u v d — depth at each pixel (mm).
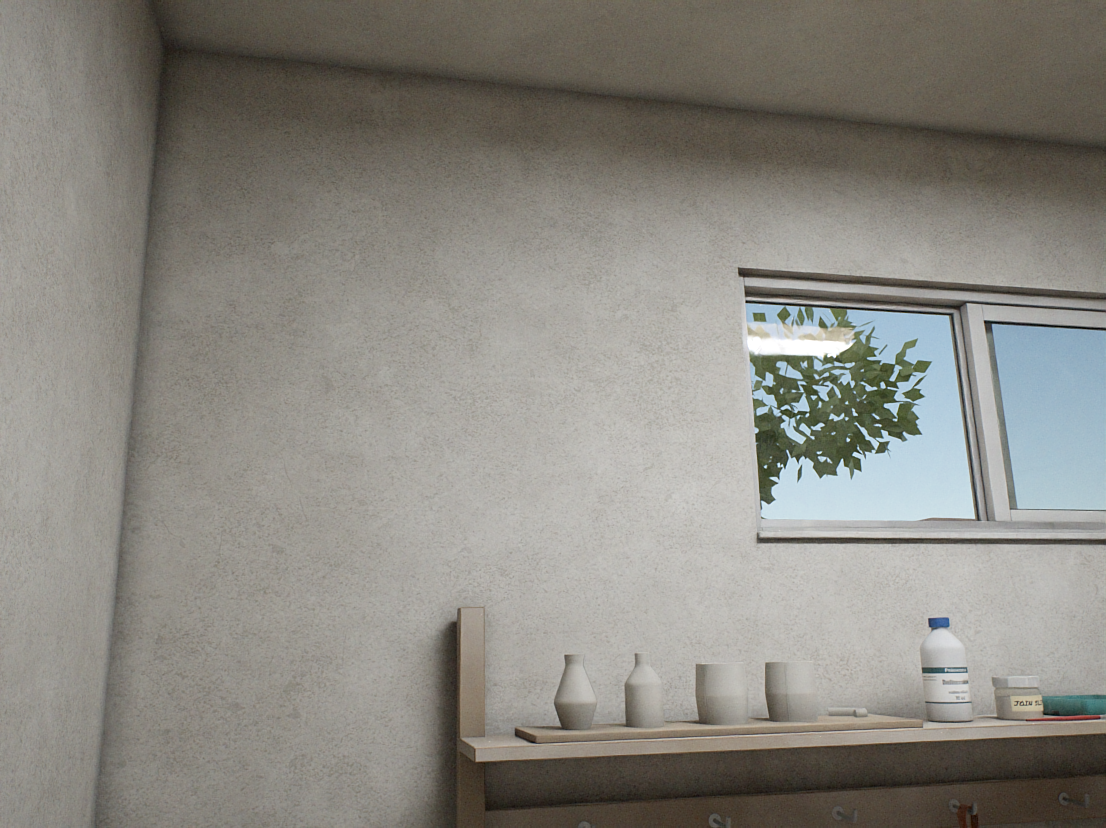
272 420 1606
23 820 1079
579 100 1889
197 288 1634
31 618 1083
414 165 1777
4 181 952
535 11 1653
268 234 1684
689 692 1647
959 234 2009
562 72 1829
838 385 6628
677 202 1880
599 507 1693
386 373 1669
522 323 1747
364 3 1624
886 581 1778
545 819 1505
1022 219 2055
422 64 1795
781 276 1926
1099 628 1851
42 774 1144
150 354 1590
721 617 1692
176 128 1695
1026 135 2092
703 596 1694
